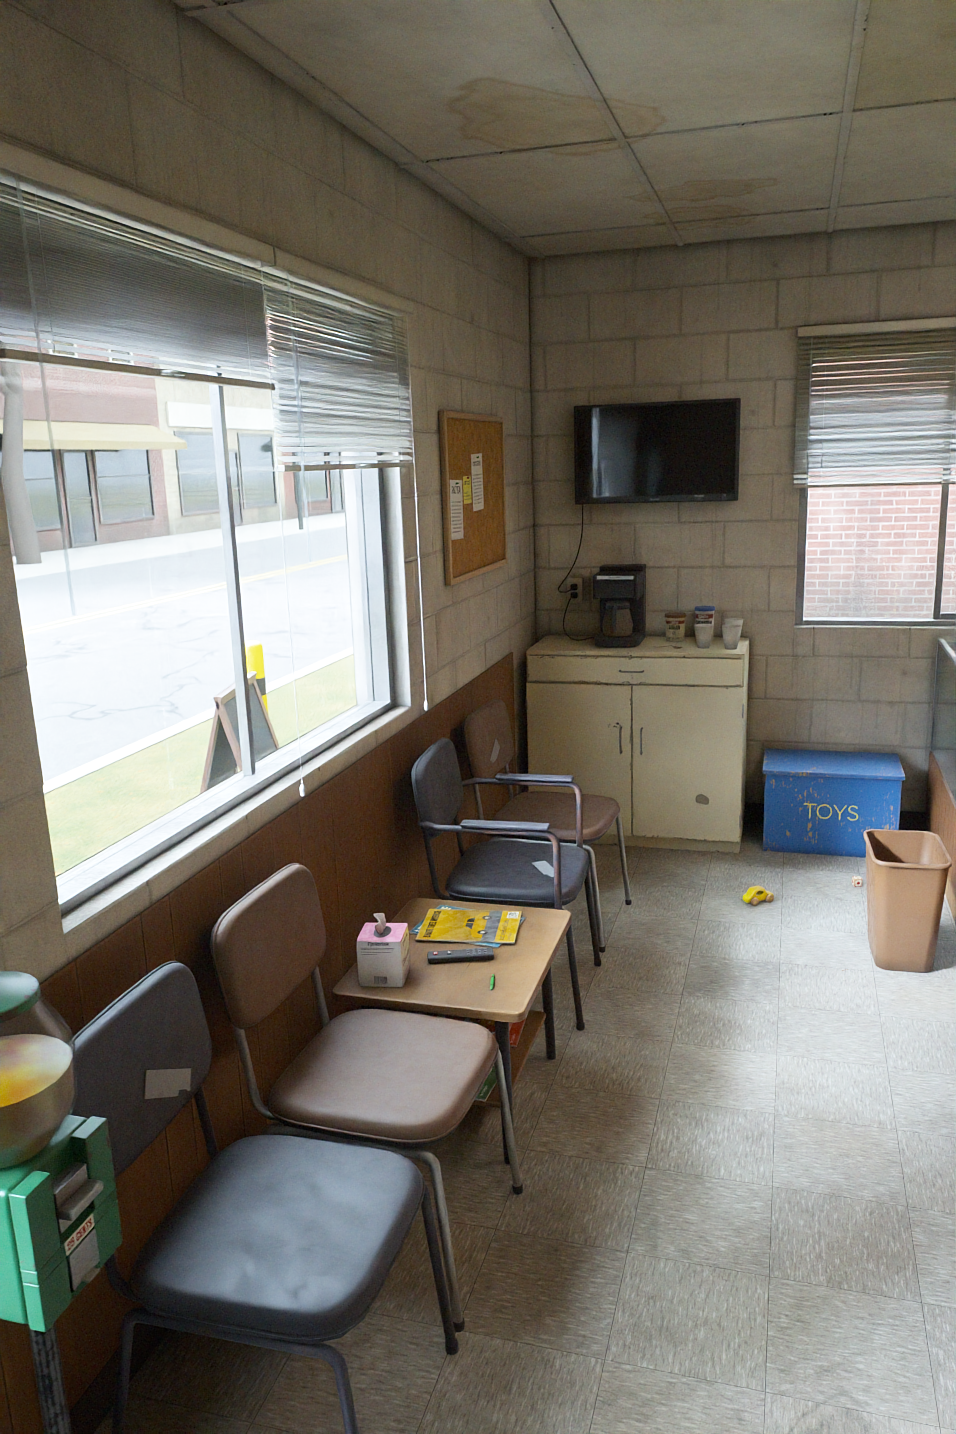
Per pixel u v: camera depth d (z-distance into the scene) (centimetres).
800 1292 226.3
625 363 480.9
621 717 472.5
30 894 177.1
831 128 304.0
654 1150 274.3
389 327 325.9
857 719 489.3
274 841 259.7
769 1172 264.4
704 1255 237.8
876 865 356.4
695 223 422.3
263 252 232.4
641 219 411.9
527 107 276.8
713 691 458.5
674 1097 296.7
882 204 398.1
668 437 473.8
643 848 486.3
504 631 464.9
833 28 232.0
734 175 351.6
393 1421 199.2
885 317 447.7
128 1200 205.8
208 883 230.4
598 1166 268.9
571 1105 294.7
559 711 479.9
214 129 223.9
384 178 314.5
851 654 483.2
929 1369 206.3
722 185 364.1
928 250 437.6
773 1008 342.4
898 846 382.6
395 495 337.9
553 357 489.0
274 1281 173.4
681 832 477.4
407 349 338.0
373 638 347.2
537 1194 259.4
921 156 336.5
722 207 396.6
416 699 357.6
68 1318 189.4
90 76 184.6
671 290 468.4
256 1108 228.4
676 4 216.8
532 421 498.4
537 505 507.0
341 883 300.0
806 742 498.3
